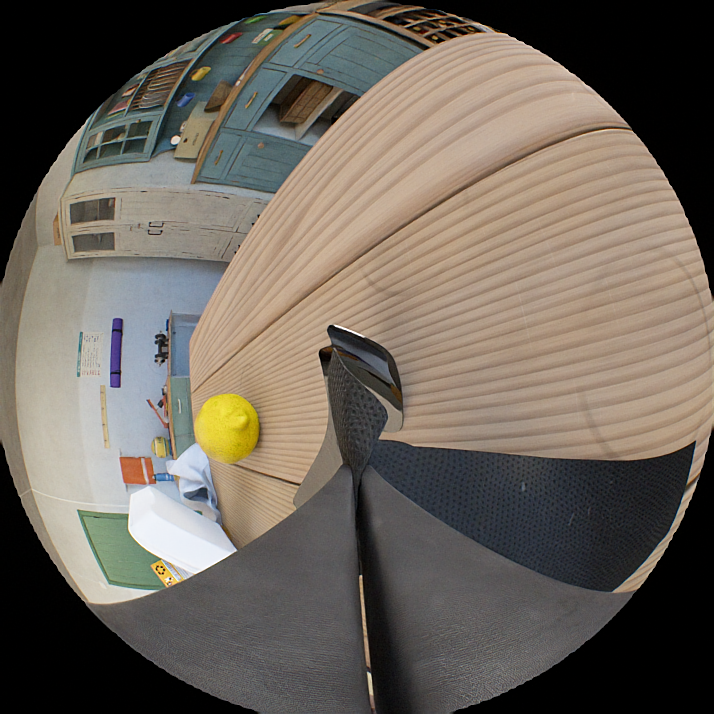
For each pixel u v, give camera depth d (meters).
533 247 0.106
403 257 0.166
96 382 2.080
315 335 0.240
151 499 0.345
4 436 0.552
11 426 0.920
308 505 0.056
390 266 0.175
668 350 0.059
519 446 0.113
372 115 0.183
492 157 0.115
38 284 1.596
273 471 0.314
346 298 0.208
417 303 0.159
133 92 0.573
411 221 0.166
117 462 2.064
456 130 0.128
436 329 0.150
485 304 0.127
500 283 0.121
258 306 0.343
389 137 0.170
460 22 0.405
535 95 0.080
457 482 0.098
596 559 0.067
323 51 0.775
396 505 0.058
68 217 1.141
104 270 2.232
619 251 0.075
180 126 1.354
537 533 0.088
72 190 0.950
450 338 0.143
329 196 0.227
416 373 0.160
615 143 0.053
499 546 0.089
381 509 0.055
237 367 0.408
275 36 0.696
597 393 0.087
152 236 1.911
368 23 0.666
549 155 0.090
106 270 2.248
